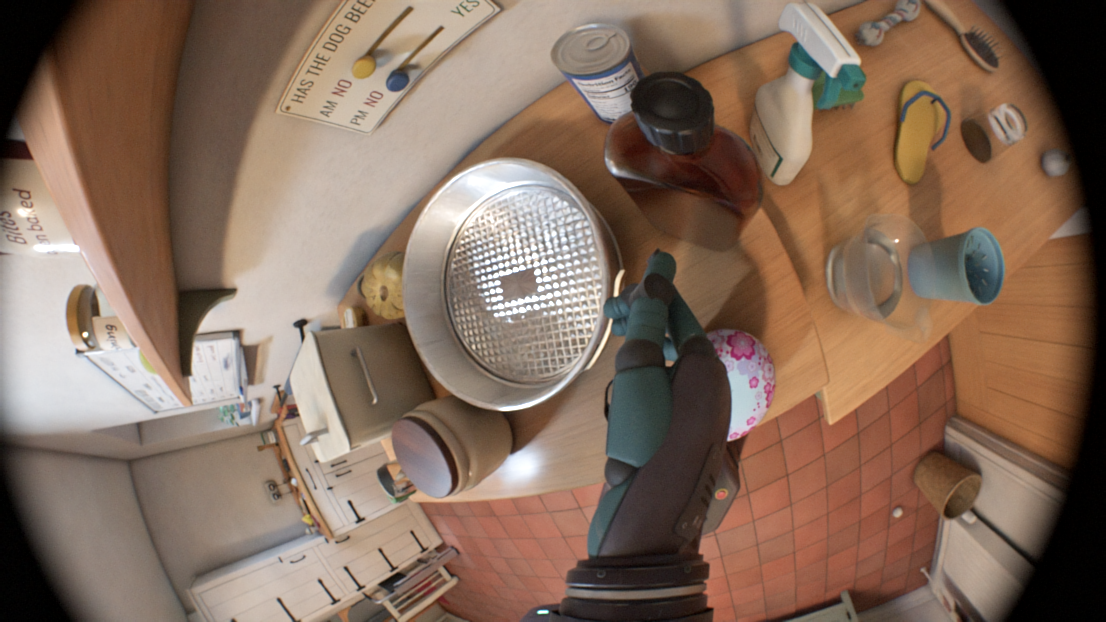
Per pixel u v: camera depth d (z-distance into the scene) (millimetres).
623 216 301
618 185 300
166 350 134
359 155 294
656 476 92
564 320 338
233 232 240
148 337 90
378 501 1592
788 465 829
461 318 407
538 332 354
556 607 404
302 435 1395
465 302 402
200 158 125
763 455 898
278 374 755
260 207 248
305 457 1334
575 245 327
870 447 593
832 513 653
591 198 315
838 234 254
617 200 302
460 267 403
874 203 206
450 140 356
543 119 334
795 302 218
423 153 355
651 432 101
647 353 121
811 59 94
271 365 665
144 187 59
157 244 105
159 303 120
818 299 282
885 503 472
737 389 185
